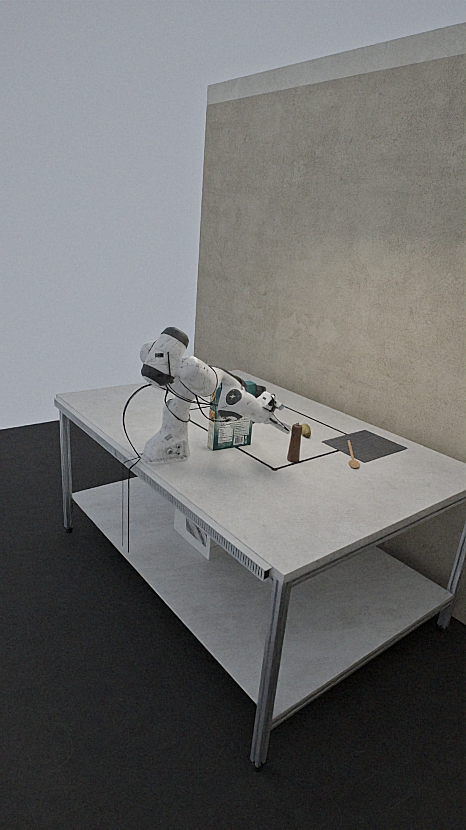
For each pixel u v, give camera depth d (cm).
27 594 262.6
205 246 388.6
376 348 281.4
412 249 255.2
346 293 291.6
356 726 206.6
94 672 221.2
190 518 185.5
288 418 278.7
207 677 223.4
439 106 233.2
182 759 188.3
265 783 182.5
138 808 171.4
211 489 198.2
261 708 177.3
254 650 207.8
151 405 281.1
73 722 198.6
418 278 255.1
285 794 179.4
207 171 372.5
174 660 230.7
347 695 220.2
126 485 326.5
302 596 240.7
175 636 244.0
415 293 257.7
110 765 184.1
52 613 251.6
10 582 269.9
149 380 178.5
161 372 176.9
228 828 167.8
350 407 302.4
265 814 172.7
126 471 397.2
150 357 178.0
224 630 216.8
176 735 197.0
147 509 301.7
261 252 341.3
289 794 179.5
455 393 249.4
